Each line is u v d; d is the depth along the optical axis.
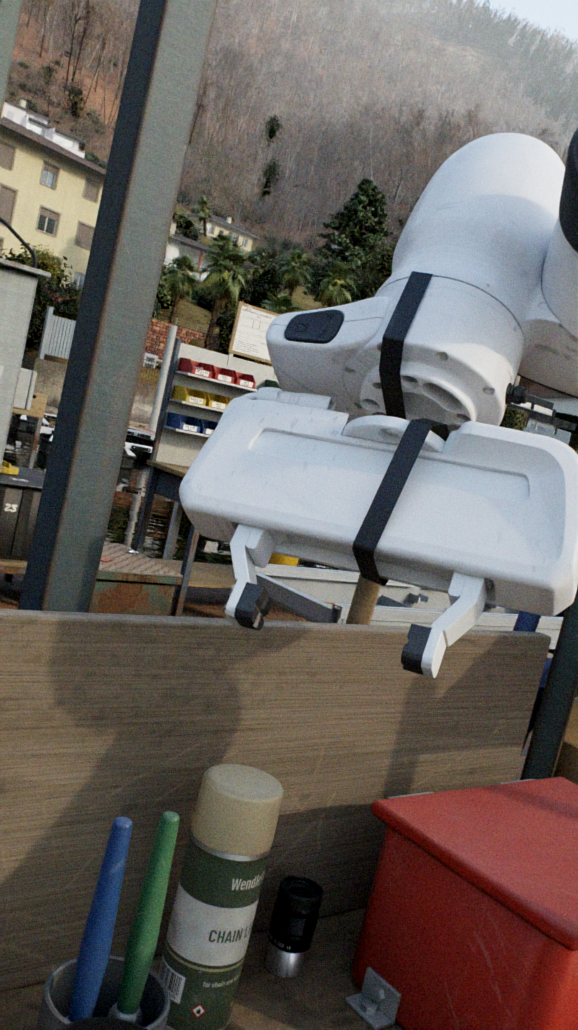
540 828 0.828
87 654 0.681
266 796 0.689
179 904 0.704
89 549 1.021
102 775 0.713
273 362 0.509
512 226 0.490
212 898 0.688
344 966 0.840
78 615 0.679
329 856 0.898
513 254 0.489
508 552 0.412
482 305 0.466
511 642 1.001
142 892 0.584
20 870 0.688
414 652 0.408
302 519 0.446
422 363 0.462
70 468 0.987
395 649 0.888
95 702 0.694
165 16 0.936
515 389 0.473
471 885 0.728
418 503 0.436
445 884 0.747
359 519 0.438
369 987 0.792
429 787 0.971
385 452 0.458
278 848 0.852
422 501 0.436
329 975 0.821
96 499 1.013
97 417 0.991
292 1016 0.753
